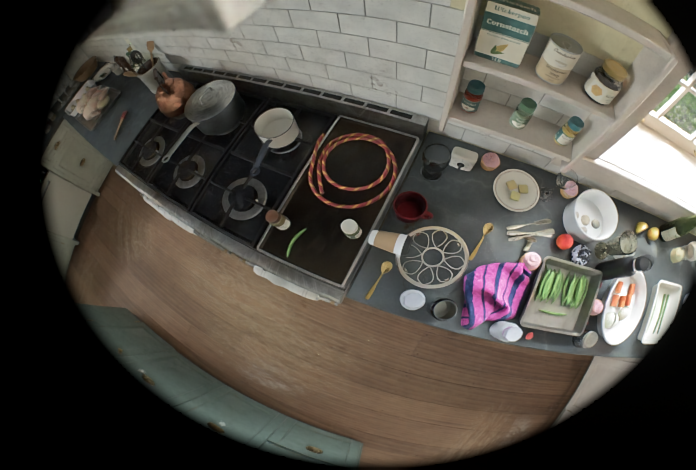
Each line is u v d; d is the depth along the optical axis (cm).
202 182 97.0
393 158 92.5
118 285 155.2
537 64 48.9
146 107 114.2
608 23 28.4
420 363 137.1
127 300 150.1
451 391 126.2
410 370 135.2
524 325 64.4
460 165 85.6
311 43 76.9
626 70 41.9
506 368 130.4
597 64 45.7
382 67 77.5
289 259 80.4
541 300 70.8
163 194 90.7
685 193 64.0
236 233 88.1
